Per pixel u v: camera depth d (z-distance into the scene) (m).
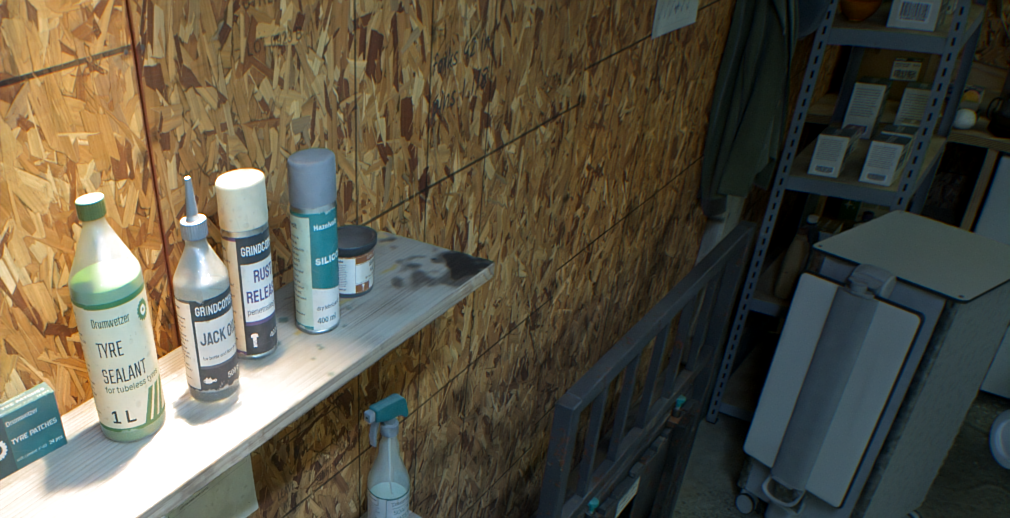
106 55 0.796
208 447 0.822
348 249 1.010
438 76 1.211
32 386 0.876
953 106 2.524
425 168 1.274
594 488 1.829
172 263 0.959
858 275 1.977
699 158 2.254
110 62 0.802
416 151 1.239
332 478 1.407
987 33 2.876
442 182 1.324
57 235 0.831
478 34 1.248
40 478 0.819
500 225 1.525
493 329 1.665
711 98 2.149
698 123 2.144
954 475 2.617
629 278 2.178
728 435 2.953
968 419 2.833
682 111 2.023
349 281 1.040
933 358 1.919
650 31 1.710
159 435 0.853
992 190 2.618
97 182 0.843
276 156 1.021
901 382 2.012
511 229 1.564
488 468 1.918
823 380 2.110
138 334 0.786
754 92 2.072
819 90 3.026
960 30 1.983
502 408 1.849
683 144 2.115
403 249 1.164
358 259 1.022
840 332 2.029
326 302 0.964
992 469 2.613
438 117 1.249
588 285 1.973
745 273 3.189
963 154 3.119
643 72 1.760
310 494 1.373
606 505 2.013
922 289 1.890
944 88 2.069
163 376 0.956
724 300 2.156
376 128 1.148
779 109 2.109
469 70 1.265
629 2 1.589
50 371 0.887
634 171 1.928
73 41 0.765
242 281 0.901
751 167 2.145
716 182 2.226
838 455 2.142
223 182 0.852
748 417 2.900
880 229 2.157
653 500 2.480
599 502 2.005
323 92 1.041
